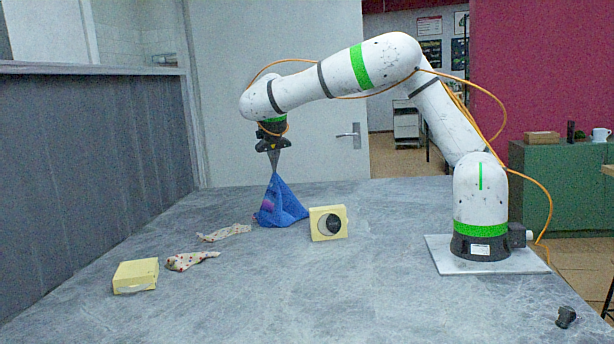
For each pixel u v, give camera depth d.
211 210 1.791
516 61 3.292
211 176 2.500
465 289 0.981
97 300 1.080
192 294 1.069
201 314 0.970
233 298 1.031
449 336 0.814
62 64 1.200
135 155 1.645
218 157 2.471
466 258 1.108
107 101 1.487
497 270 1.038
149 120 1.774
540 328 0.815
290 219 1.527
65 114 1.264
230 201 1.907
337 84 1.145
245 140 2.433
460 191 1.098
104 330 0.938
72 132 1.291
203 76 2.381
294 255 1.255
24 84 1.111
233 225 1.537
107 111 1.479
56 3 1.316
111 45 4.641
